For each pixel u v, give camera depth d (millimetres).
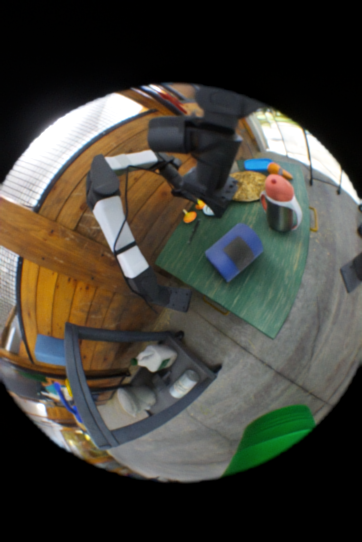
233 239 213
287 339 436
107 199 171
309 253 439
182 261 401
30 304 299
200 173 126
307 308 398
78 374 175
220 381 591
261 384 415
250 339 596
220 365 602
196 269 356
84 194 338
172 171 282
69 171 201
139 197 535
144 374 776
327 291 300
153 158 208
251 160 301
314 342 288
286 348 418
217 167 96
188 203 760
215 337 746
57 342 243
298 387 219
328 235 291
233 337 670
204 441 309
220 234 338
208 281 319
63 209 301
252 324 215
